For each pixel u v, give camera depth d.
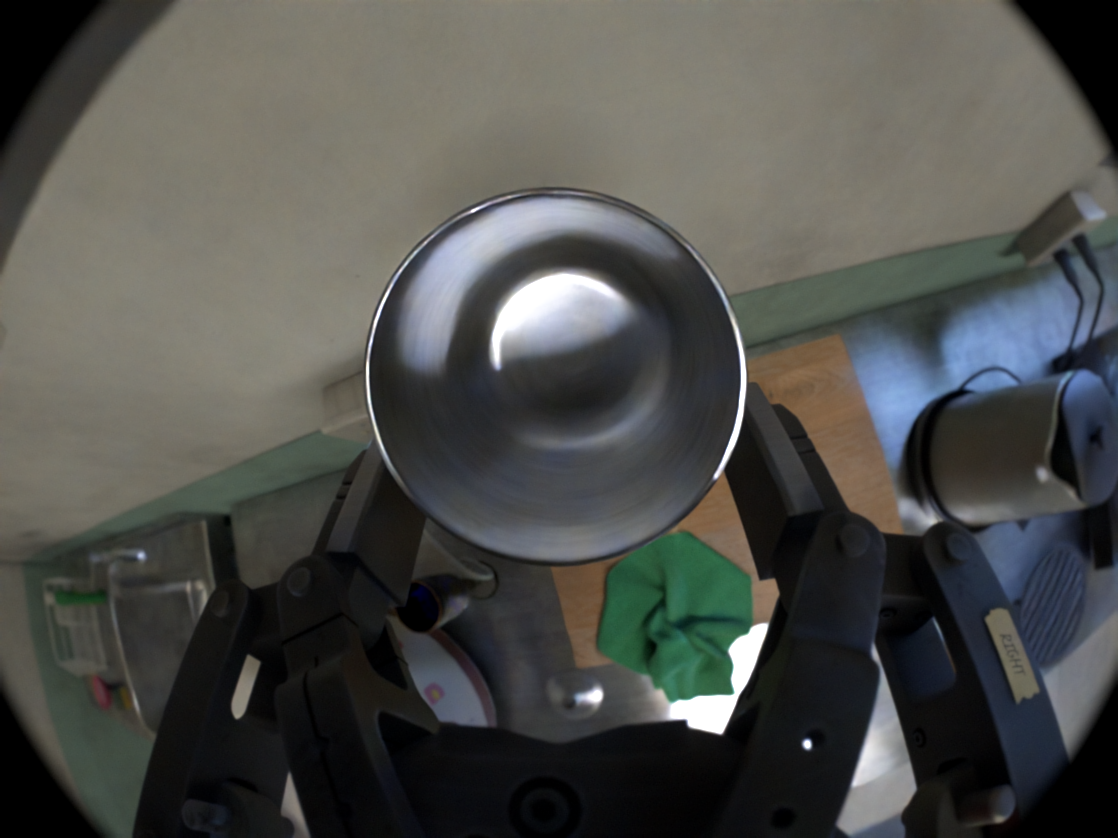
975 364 0.385
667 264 0.094
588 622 0.445
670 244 0.070
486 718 0.393
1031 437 0.212
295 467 0.490
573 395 0.163
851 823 0.825
